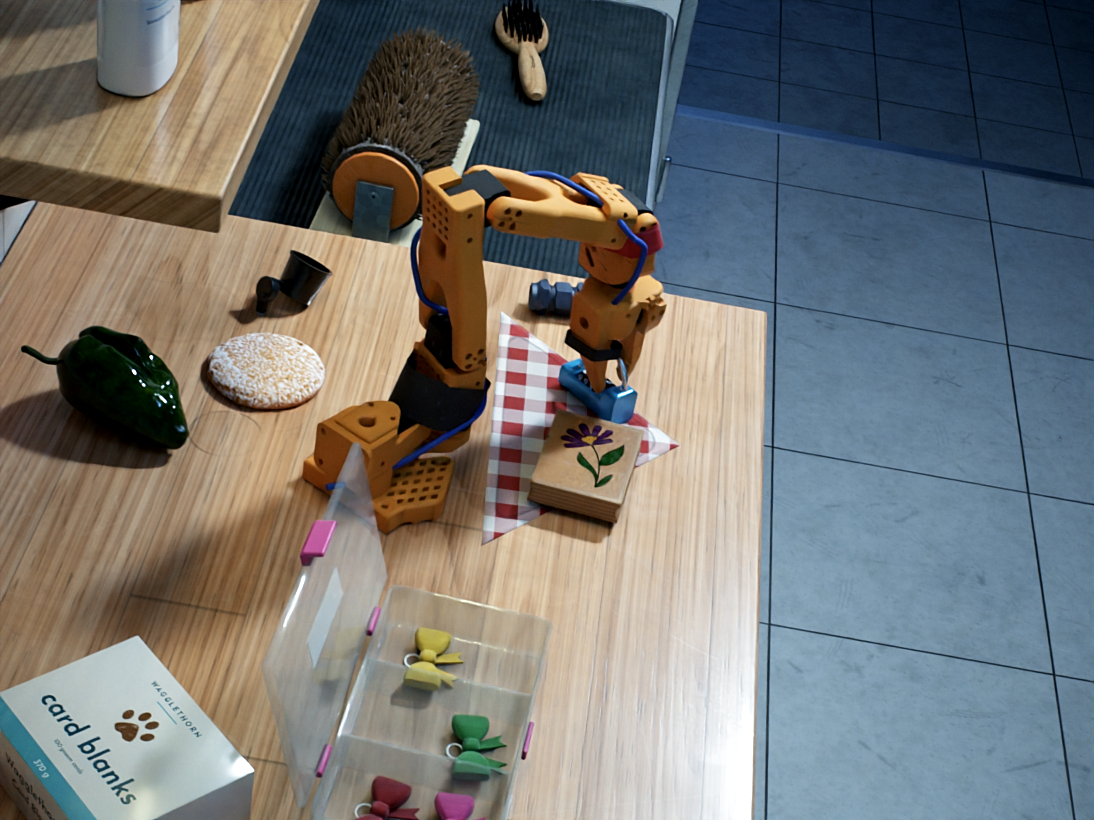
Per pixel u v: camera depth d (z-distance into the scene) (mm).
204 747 1229
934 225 3737
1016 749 2694
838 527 3003
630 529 1528
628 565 1495
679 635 1444
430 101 2040
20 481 1467
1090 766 2689
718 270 3506
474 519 1510
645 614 1456
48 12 1297
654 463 1595
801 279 3523
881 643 2818
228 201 1183
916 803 2589
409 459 1493
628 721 1370
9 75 1229
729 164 3800
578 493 1511
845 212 3725
